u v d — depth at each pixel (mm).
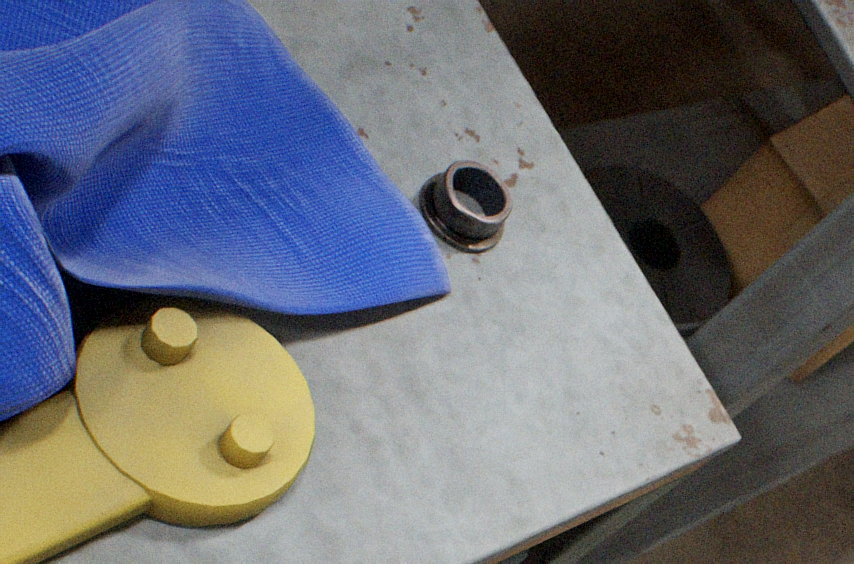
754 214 1400
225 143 461
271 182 466
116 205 425
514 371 499
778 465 1417
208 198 450
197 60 450
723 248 1341
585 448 504
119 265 411
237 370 417
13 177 354
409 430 463
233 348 419
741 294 687
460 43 546
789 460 1429
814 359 1449
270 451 413
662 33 1926
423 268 479
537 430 495
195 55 449
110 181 423
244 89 470
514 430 489
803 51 2106
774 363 689
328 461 441
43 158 356
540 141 551
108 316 400
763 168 1367
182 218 440
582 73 1800
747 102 1618
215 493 398
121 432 389
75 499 376
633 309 545
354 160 488
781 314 675
